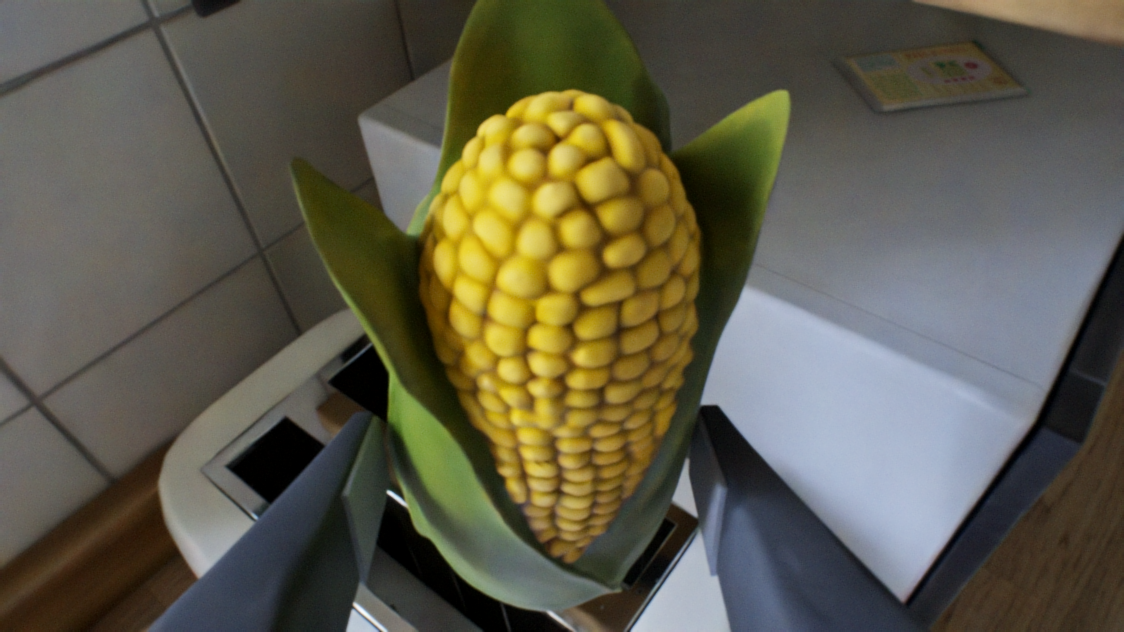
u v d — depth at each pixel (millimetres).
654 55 386
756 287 267
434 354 100
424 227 104
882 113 337
